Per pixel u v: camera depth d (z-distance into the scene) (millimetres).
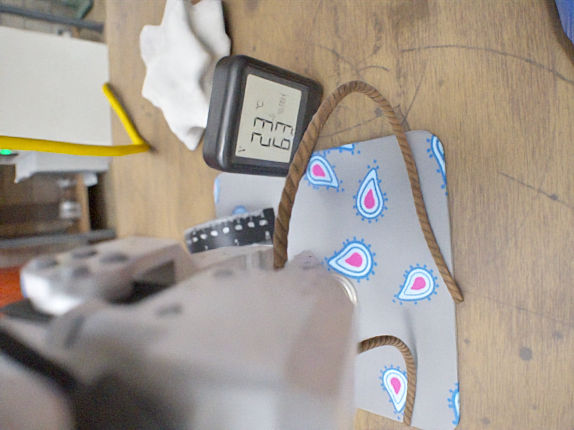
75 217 2797
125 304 74
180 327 55
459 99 203
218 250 136
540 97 175
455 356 213
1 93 555
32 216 3033
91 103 657
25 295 396
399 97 228
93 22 2715
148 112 464
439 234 215
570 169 169
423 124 219
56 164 643
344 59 254
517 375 192
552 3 166
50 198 3133
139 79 476
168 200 444
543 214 179
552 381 180
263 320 57
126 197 533
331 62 262
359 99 249
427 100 216
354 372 74
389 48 230
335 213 267
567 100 167
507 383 196
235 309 61
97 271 70
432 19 209
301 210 290
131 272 78
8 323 66
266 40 305
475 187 201
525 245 186
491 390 202
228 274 80
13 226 2928
